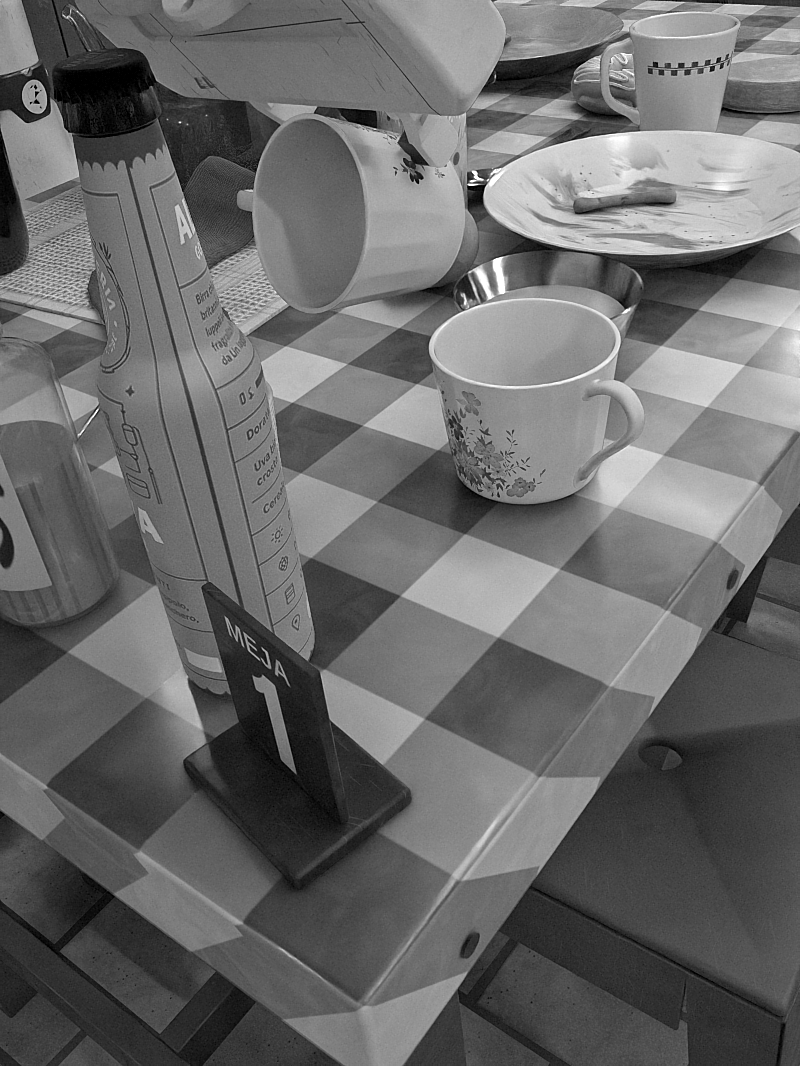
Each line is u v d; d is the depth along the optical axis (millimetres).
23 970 942
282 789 356
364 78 386
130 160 288
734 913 625
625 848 668
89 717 403
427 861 338
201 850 349
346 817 341
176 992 1101
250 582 367
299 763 344
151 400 319
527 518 477
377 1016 309
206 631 377
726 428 519
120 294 308
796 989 589
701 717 747
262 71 426
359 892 331
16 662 432
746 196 734
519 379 514
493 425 447
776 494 505
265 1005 355
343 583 452
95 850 381
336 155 491
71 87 276
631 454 509
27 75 1199
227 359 326
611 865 659
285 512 372
